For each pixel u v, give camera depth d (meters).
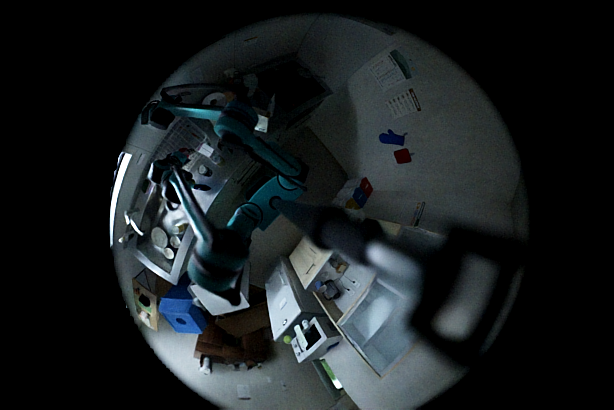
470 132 0.338
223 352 0.835
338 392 1.028
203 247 0.117
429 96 0.384
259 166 1.274
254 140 0.244
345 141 1.414
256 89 0.442
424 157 0.863
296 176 0.487
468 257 0.543
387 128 0.890
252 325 1.359
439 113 0.436
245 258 0.168
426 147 0.764
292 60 0.518
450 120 0.409
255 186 1.239
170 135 0.307
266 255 1.723
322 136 1.569
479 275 0.402
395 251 0.055
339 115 1.074
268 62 0.431
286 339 0.729
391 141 0.964
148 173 0.277
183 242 0.534
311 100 0.758
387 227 1.208
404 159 1.040
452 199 0.872
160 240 0.497
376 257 0.063
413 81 0.364
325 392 1.033
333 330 0.803
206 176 0.529
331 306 1.105
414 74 0.309
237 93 0.136
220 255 0.127
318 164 1.826
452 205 0.851
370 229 0.073
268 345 1.738
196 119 0.385
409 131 0.761
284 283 1.198
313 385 1.158
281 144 1.335
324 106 1.047
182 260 0.536
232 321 1.172
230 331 1.165
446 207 0.902
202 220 0.113
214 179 0.591
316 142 1.708
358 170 1.806
